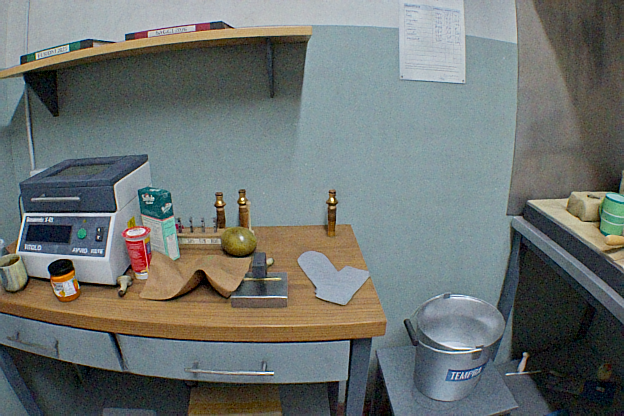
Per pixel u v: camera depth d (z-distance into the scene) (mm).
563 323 1351
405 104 1057
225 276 757
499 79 1037
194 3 951
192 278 736
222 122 1057
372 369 1344
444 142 1093
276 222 1150
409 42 1000
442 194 1141
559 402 1004
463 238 1190
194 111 1044
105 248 755
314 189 1123
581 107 1058
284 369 713
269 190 1120
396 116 1067
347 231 1088
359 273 848
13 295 684
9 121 1013
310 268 876
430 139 1089
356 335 687
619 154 1114
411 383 1015
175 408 1151
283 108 1052
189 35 786
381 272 1213
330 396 1285
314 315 705
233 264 878
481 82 1040
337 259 926
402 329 1289
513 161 1112
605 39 978
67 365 1280
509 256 1221
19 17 906
